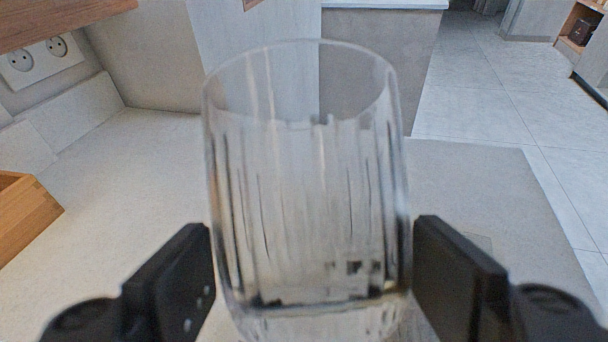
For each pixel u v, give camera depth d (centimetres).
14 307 33.4
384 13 147.2
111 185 48.7
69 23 24.8
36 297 34.2
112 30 57.1
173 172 50.7
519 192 44.3
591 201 162.2
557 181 175.0
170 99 65.2
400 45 155.4
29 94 51.3
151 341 6.6
